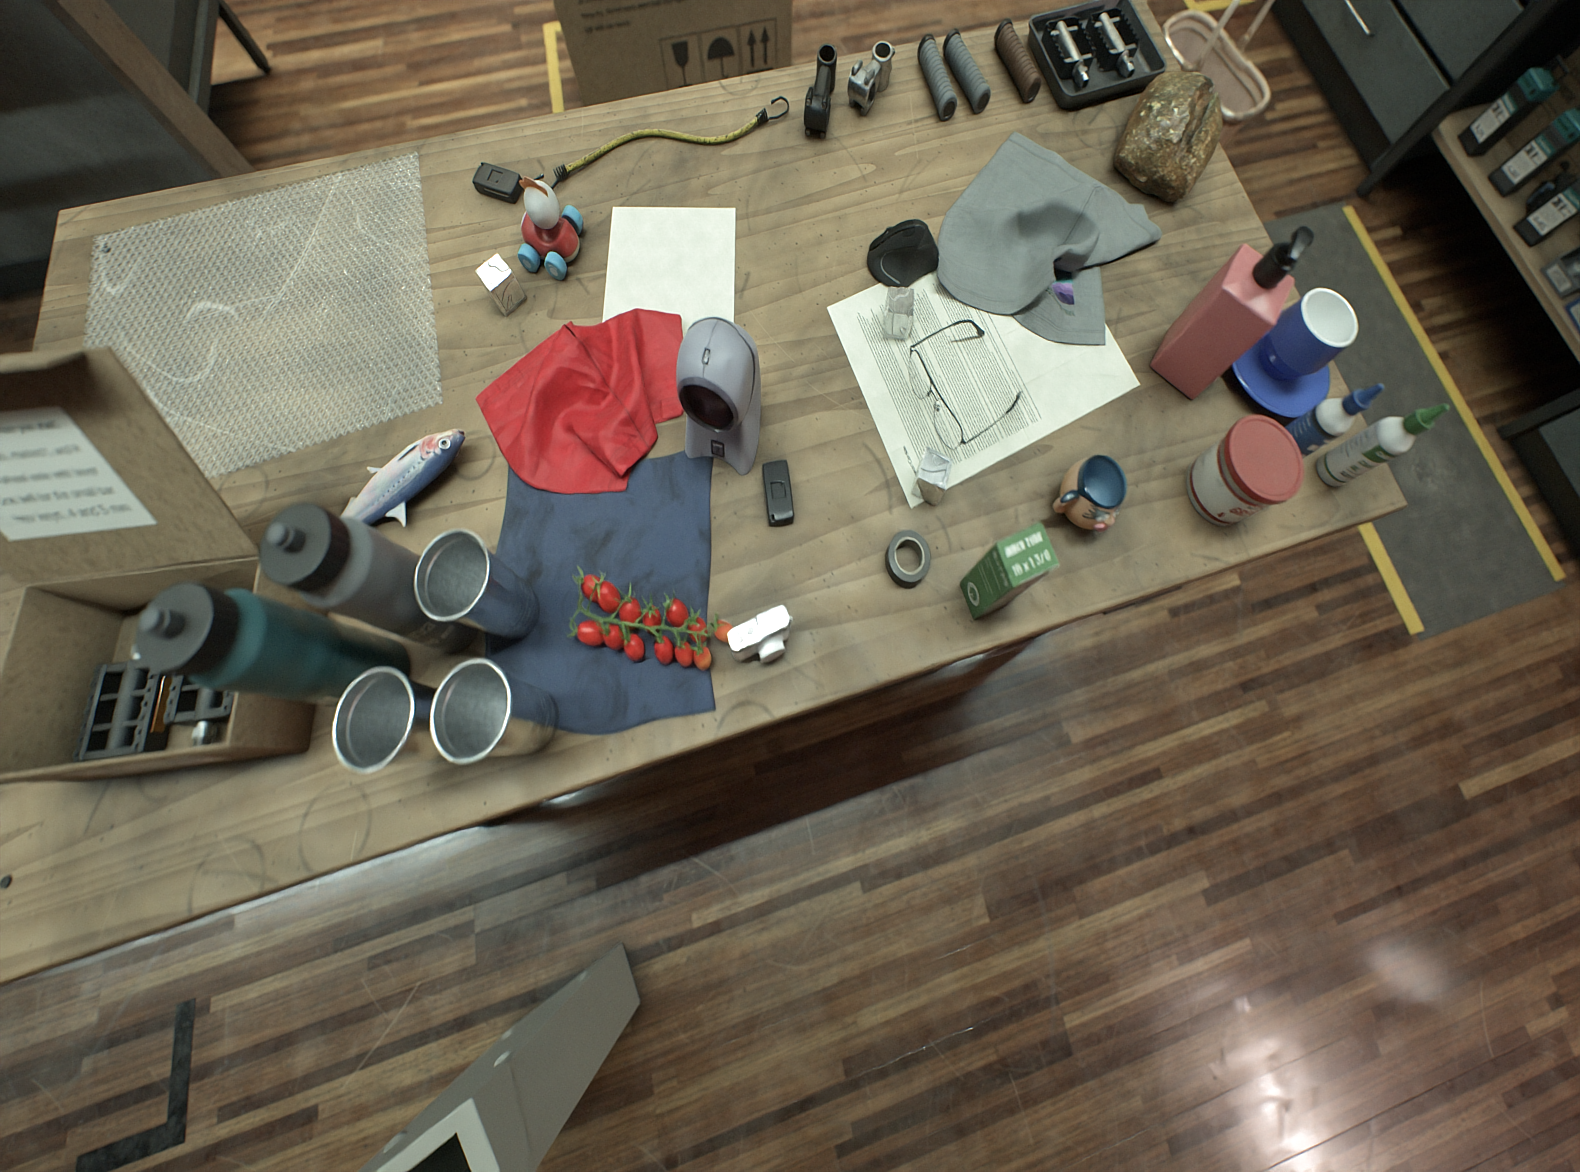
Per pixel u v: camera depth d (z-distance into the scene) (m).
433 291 0.713
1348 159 2.030
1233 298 0.597
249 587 0.578
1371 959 1.328
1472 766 1.458
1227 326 0.619
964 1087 1.232
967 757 1.421
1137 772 1.425
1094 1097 1.235
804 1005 1.263
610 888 1.314
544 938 1.281
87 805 0.541
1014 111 0.833
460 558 0.524
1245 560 0.652
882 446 0.675
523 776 0.561
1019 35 0.878
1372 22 1.904
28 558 0.495
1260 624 1.543
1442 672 1.524
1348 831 1.404
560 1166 1.171
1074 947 1.313
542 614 0.605
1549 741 1.483
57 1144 1.152
